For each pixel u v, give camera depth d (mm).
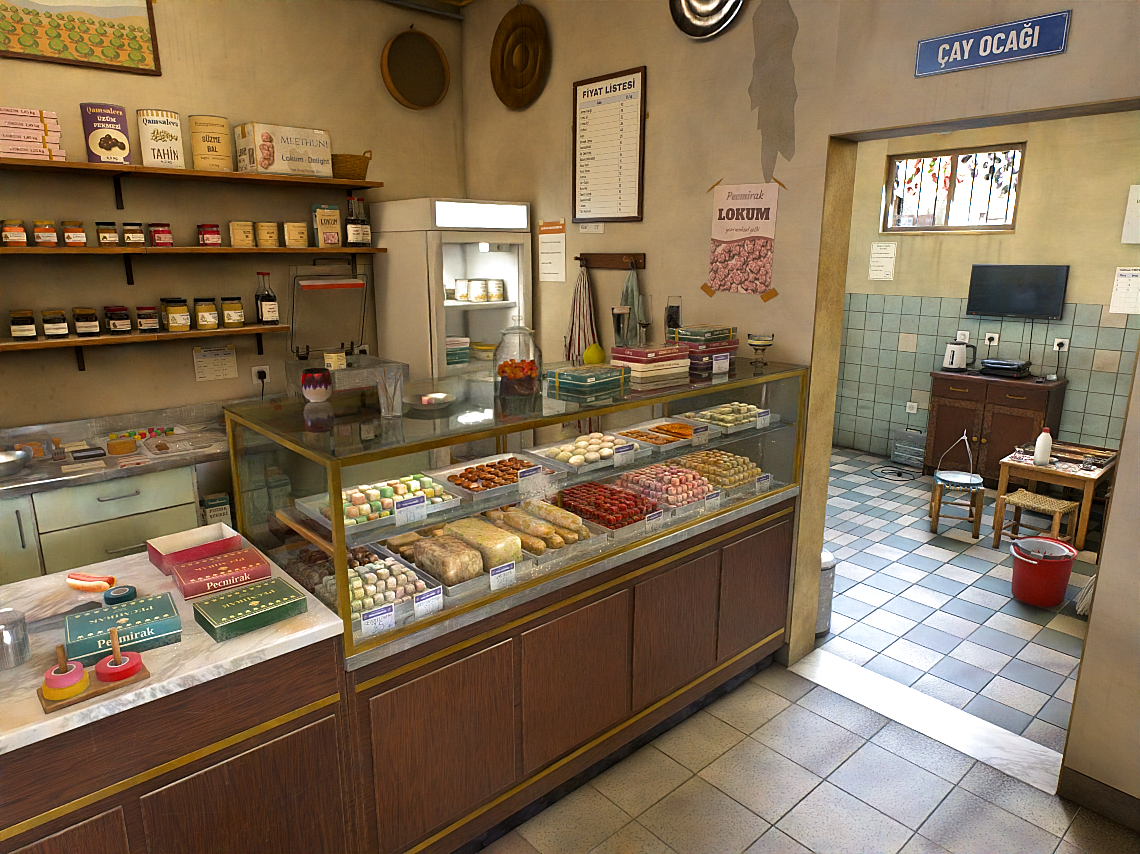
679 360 2616
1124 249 4807
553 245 3770
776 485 2900
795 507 2929
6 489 2562
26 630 1478
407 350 3803
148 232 3250
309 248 3465
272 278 3638
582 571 2141
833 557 3296
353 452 1663
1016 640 3290
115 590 1742
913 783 2408
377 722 1761
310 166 3410
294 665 1599
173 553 1865
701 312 3130
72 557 2751
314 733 1653
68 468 2775
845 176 2701
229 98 3371
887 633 3351
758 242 2867
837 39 2516
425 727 1861
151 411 3363
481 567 2046
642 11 3120
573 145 3532
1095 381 5039
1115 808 2240
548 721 2164
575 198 3587
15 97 2870
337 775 1712
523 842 2169
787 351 2848
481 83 4015
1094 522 4717
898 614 3526
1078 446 4765
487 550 2067
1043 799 2338
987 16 2172
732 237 2953
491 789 2056
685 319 3201
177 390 3440
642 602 2363
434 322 3562
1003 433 5204
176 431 3334
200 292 3432
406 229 3625
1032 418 5051
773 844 2161
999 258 5364
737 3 2762
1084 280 4997
